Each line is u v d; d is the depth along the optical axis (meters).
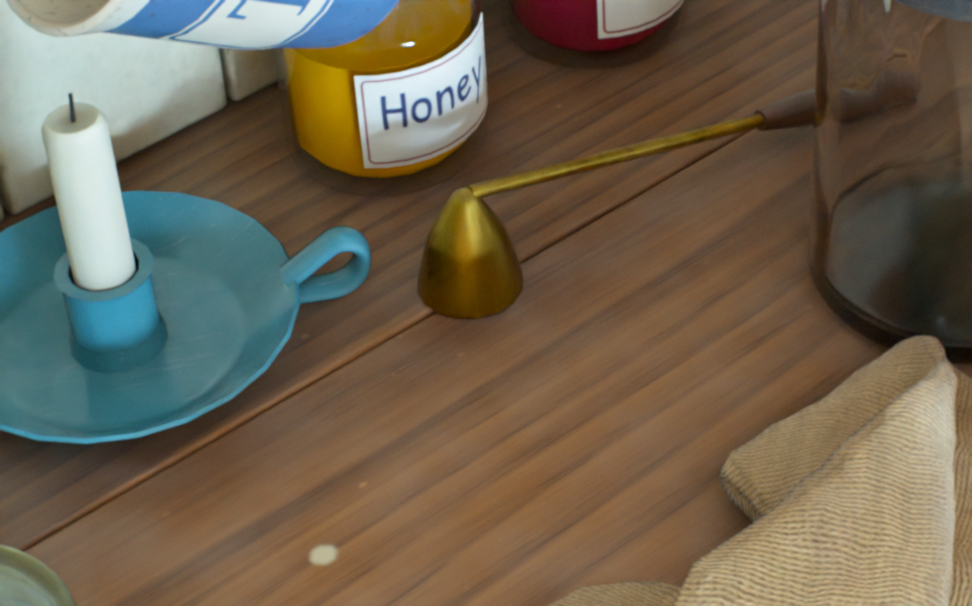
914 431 0.641
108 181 0.701
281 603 0.668
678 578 0.667
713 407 0.720
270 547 0.685
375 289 0.771
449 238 0.745
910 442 0.638
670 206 0.796
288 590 0.672
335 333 0.756
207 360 0.742
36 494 0.707
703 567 0.616
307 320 0.761
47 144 0.689
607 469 0.702
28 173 0.804
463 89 0.791
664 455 0.705
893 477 0.630
